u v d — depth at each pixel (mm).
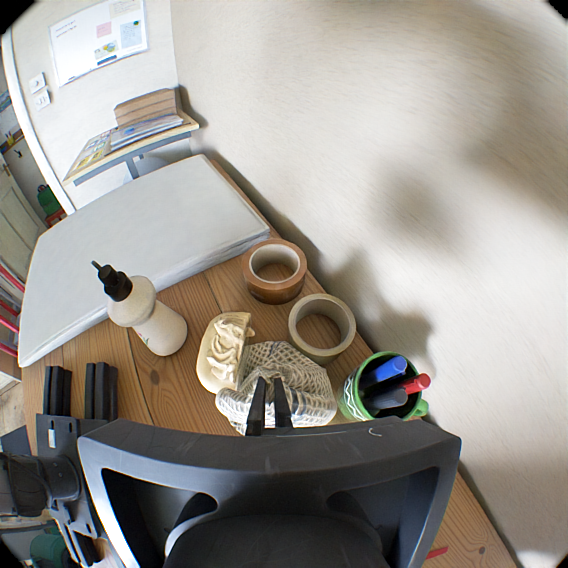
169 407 263
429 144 138
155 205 454
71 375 256
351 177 238
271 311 357
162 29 464
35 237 1188
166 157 1078
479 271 149
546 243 86
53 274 332
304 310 334
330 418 186
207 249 380
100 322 321
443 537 147
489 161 102
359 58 134
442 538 146
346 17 106
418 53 92
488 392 169
